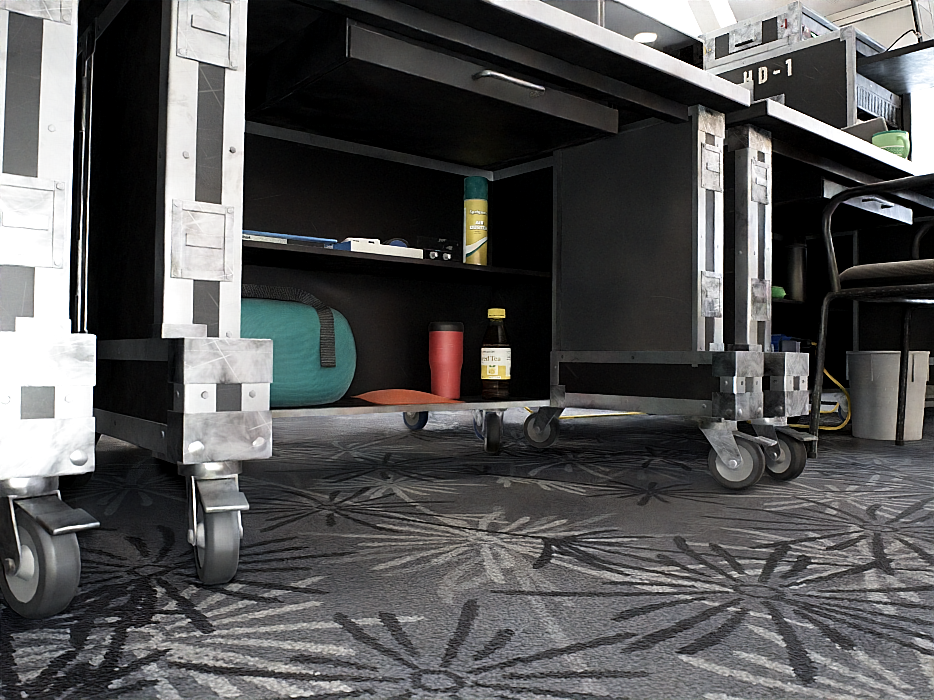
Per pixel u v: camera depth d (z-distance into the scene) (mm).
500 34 1145
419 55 1094
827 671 578
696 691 545
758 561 904
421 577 830
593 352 1624
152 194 861
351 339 1490
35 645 611
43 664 573
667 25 2985
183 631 653
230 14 863
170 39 824
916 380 2305
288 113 1285
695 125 1437
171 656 597
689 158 1461
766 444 1371
